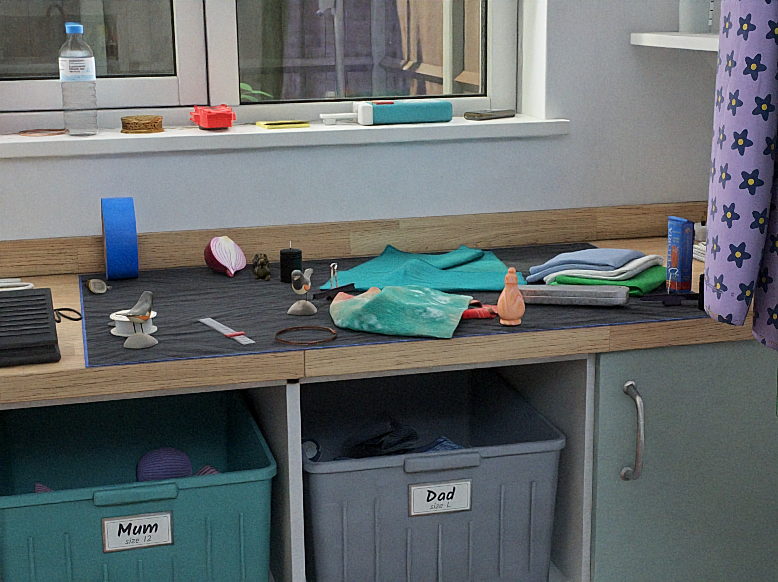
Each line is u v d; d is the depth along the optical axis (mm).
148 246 2106
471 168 2234
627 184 2315
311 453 2108
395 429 1957
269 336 1684
